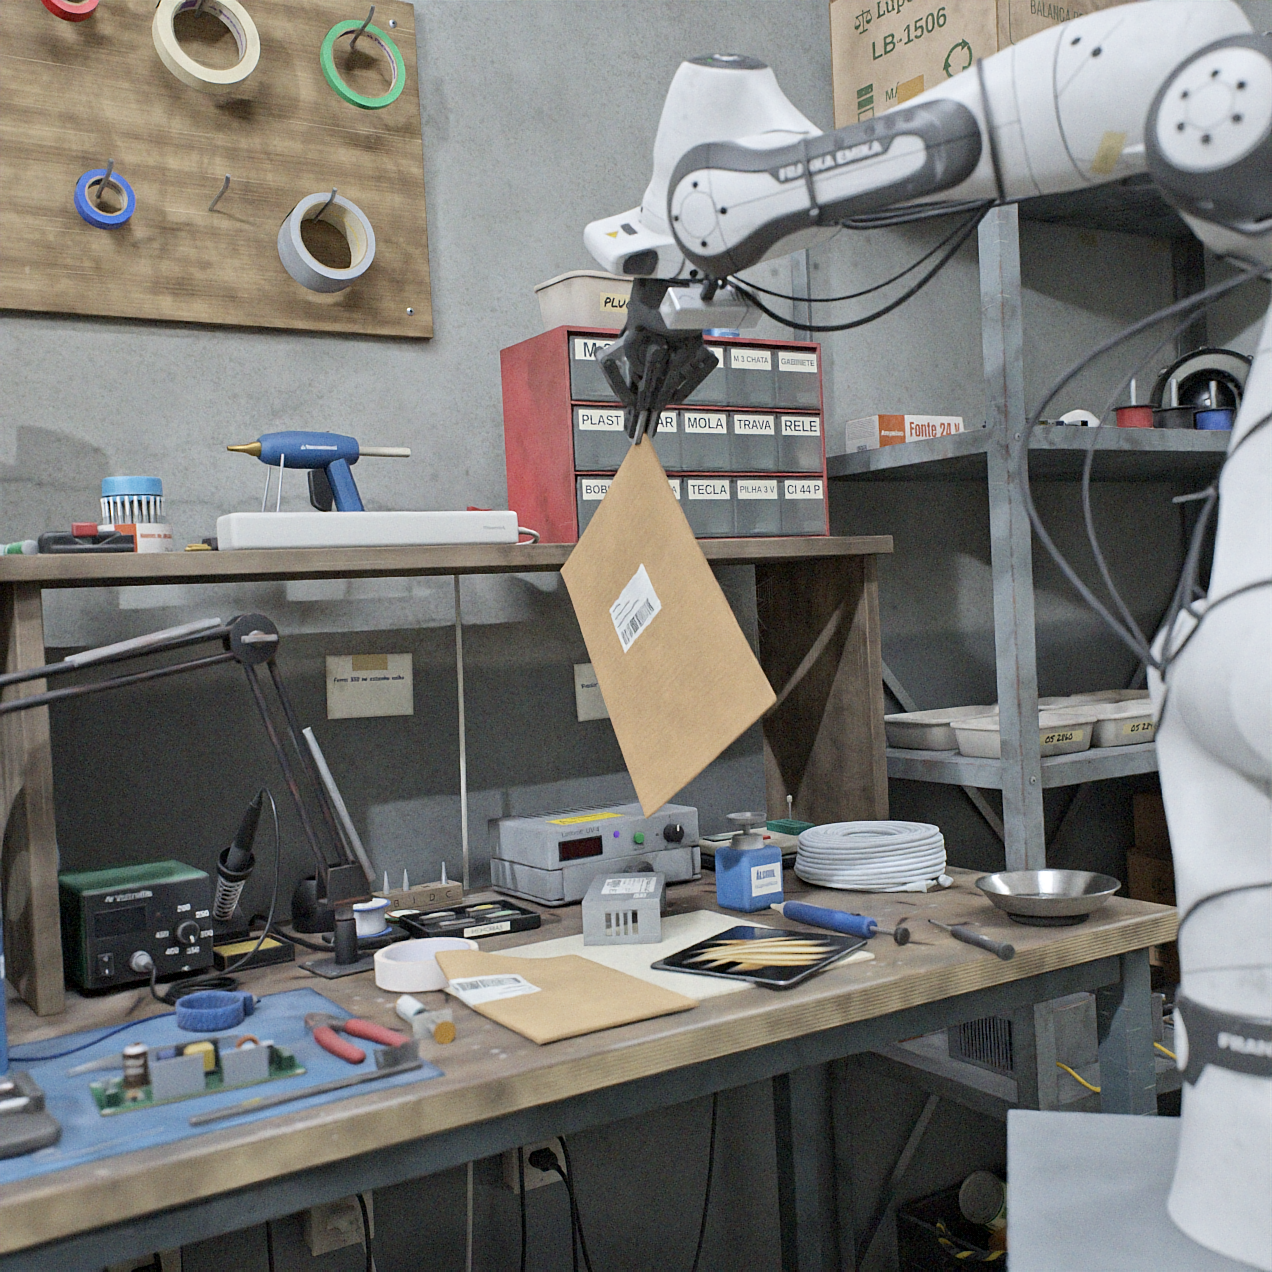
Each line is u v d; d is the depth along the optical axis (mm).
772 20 2054
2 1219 848
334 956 1412
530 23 1844
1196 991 884
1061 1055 1885
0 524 1503
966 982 1269
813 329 1217
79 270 1533
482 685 1799
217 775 1621
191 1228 941
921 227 2207
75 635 1542
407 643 1745
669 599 1353
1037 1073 1746
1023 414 1742
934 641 2217
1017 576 1735
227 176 1542
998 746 1835
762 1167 2030
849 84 1997
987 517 2281
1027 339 2331
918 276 2204
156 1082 999
